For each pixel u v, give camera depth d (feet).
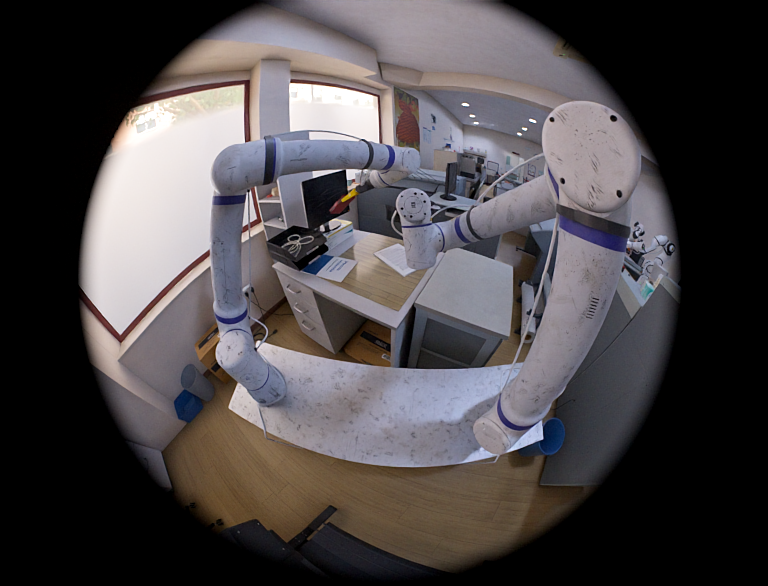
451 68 4.906
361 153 1.570
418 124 11.048
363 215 8.860
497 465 2.178
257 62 1.777
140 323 1.842
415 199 1.688
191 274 3.572
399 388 2.195
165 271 2.798
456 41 2.313
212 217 1.276
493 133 21.047
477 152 25.105
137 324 1.765
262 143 0.973
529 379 0.780
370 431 1.741
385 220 8.394
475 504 1.442
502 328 2.381
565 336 0.542
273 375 2.036
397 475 2.528
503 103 7.824
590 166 0.231
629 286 1.261
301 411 1.892
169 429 1.487
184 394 2.785
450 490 1.969
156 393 1.704
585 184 0.286
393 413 1.926
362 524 1.353
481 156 24.394
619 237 0.235
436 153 9.230
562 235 0.542
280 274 4.198
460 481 2.119
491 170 25.390
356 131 7.903
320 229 4.526
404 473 2.560
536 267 6.189
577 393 2.104
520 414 0.814
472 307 2.754
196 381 2.902
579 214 0.376
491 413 1.150
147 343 1.821
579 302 0.461
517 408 0.846
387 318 2.904
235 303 1.793
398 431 1.730
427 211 1.712
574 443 1.156
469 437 1.521
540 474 1.386
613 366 1.212
